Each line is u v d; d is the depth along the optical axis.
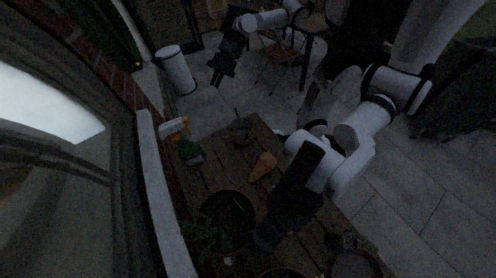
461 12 0.197
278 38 1.361
